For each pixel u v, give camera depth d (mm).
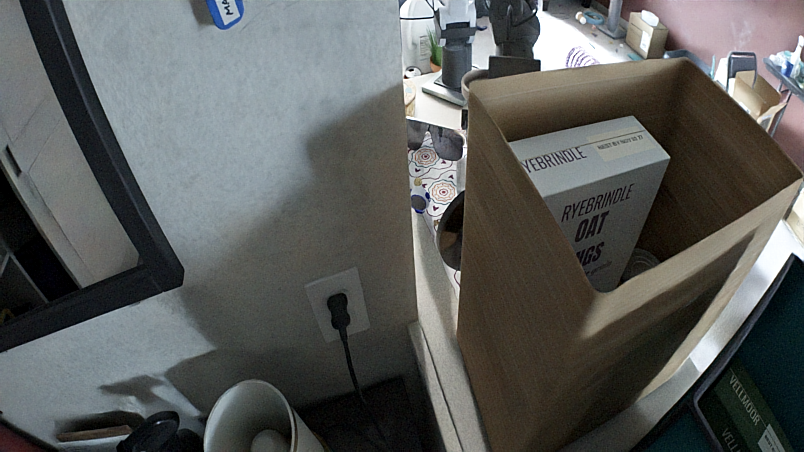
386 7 280
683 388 432
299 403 598
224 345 449
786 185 236
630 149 314
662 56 3166
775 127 1972
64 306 294
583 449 411
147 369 426
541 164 306
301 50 277
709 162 339
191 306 390
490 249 320
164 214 311
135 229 283
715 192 336
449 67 891
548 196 284
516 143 325
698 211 369
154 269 316
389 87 324
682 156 382
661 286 196
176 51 237
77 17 184
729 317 1418
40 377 356
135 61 226
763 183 265
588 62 2556
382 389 612
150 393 458
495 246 306
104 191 250
